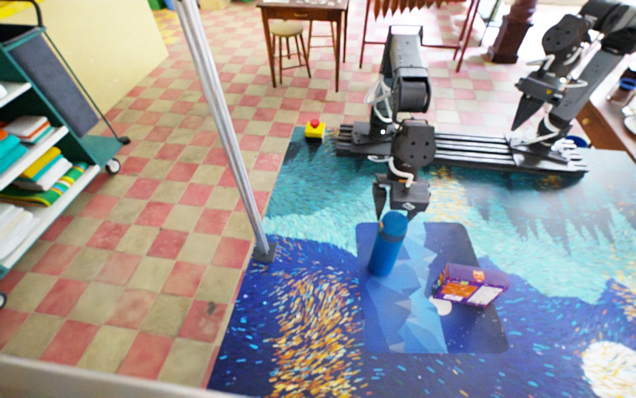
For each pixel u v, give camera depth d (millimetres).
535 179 1024
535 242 863
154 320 1488
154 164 2226
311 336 704
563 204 952
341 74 3072
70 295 1577
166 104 2749
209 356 1380
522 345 686
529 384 637
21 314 1515
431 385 637
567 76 672
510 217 921
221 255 1721
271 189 2052
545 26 4236
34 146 1599
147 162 2242
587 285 777
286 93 2847
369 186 1012
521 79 682
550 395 623
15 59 1455
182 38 3708
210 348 1402
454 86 2893
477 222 911
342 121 2550
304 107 2690
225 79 3034
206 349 1399
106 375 77
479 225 903
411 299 758
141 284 1612
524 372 651
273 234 891
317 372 656
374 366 662
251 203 655
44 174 1681
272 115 2616
